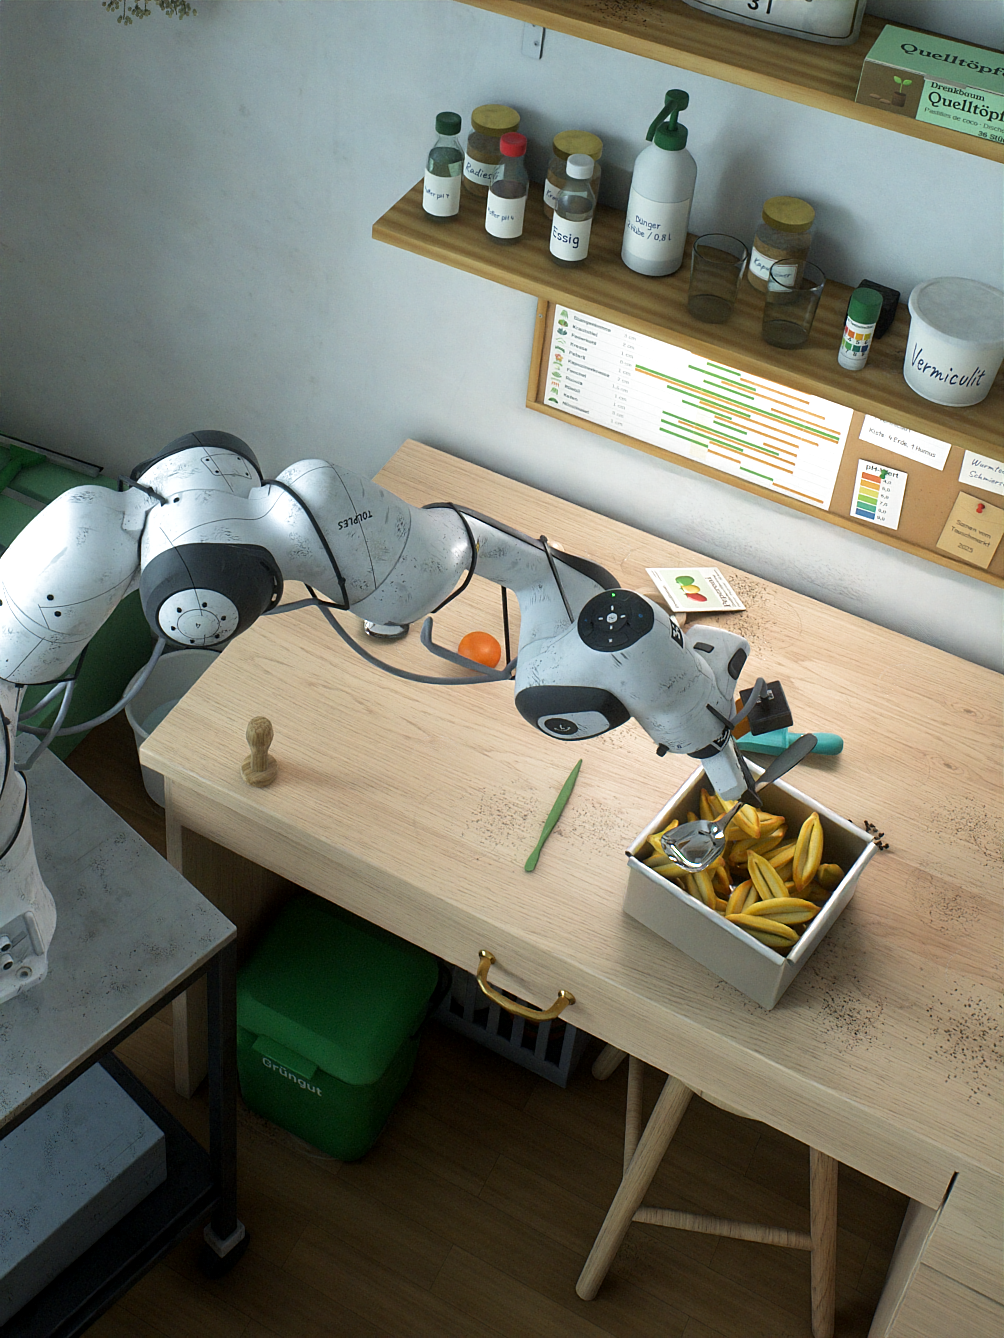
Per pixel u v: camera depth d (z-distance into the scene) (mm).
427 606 1597
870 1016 1834
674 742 1705
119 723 3029
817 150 2025
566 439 2423
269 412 2682
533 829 1997
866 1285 2346
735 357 1970
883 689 2204
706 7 1885
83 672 2846
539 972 1914
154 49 2432
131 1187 2117
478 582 2309
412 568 1575
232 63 2377
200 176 2508
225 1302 2276
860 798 2063
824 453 2216
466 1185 2420
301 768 2045
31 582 1555
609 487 2429
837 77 1788
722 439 2282
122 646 2941
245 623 1521
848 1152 1813
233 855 2341
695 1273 2344
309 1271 2314
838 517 2251
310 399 2625
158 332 2713
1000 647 2246
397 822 1993
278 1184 2404
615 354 2297
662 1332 2281
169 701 2958
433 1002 2597
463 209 2169
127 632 2941
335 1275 2312
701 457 2313
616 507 2441
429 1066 2557
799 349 1980
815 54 1826
